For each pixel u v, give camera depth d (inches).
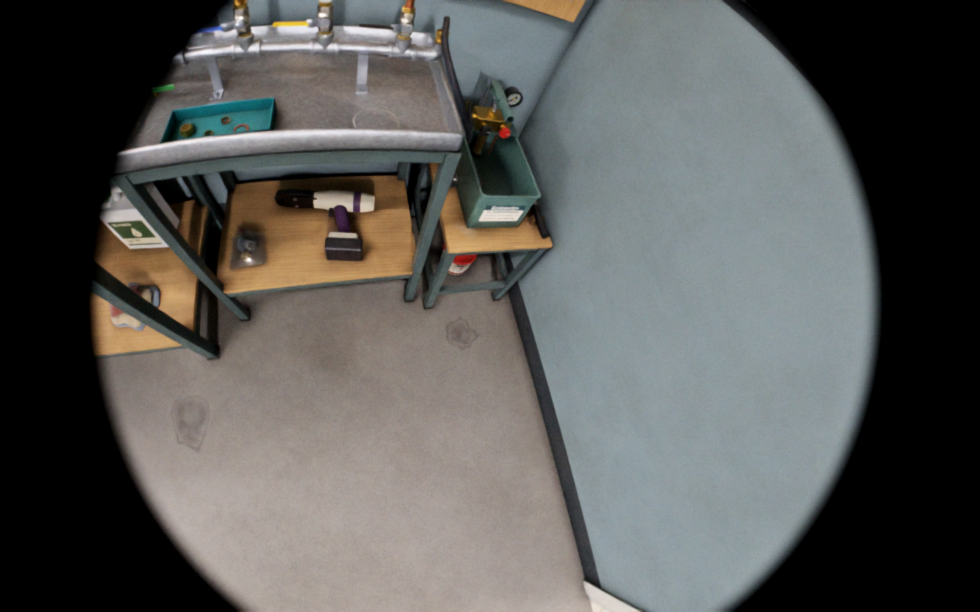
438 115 23.96
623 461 32.78
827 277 14.11
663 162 24.49
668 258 25.69
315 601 29.05
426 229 31.87
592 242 34.57
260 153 17.61
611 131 29.24
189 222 34.45
